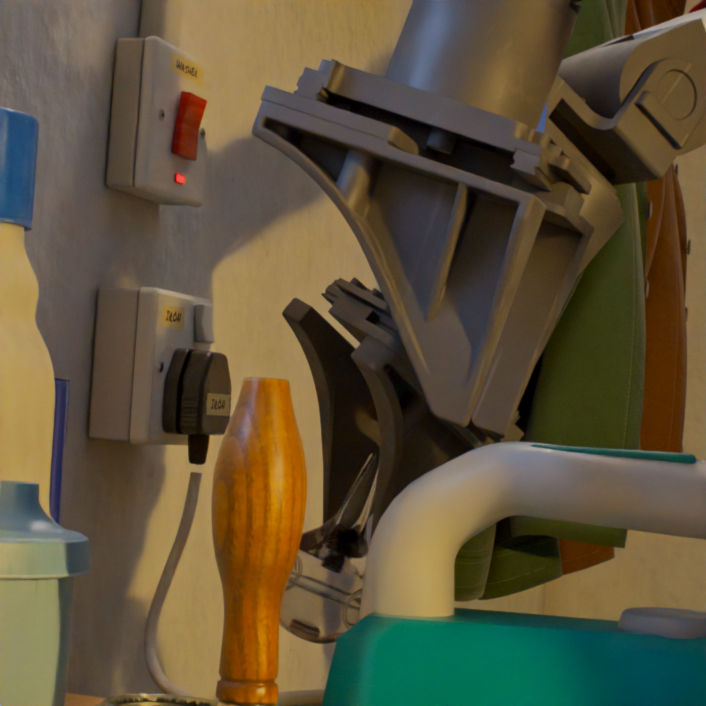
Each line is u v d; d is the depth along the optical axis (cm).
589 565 204.3
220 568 48.9
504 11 61.4
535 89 62.5
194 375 99.7
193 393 99.4
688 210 226.0
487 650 66.9
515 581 171.8
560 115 84.3
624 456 69.6
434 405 60.1
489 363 59.8
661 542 224.8
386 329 79.6
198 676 116.9
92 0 97.1
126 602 105.5
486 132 60.1
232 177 118.4
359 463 86.8
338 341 84.6
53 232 94.3
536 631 67.8
